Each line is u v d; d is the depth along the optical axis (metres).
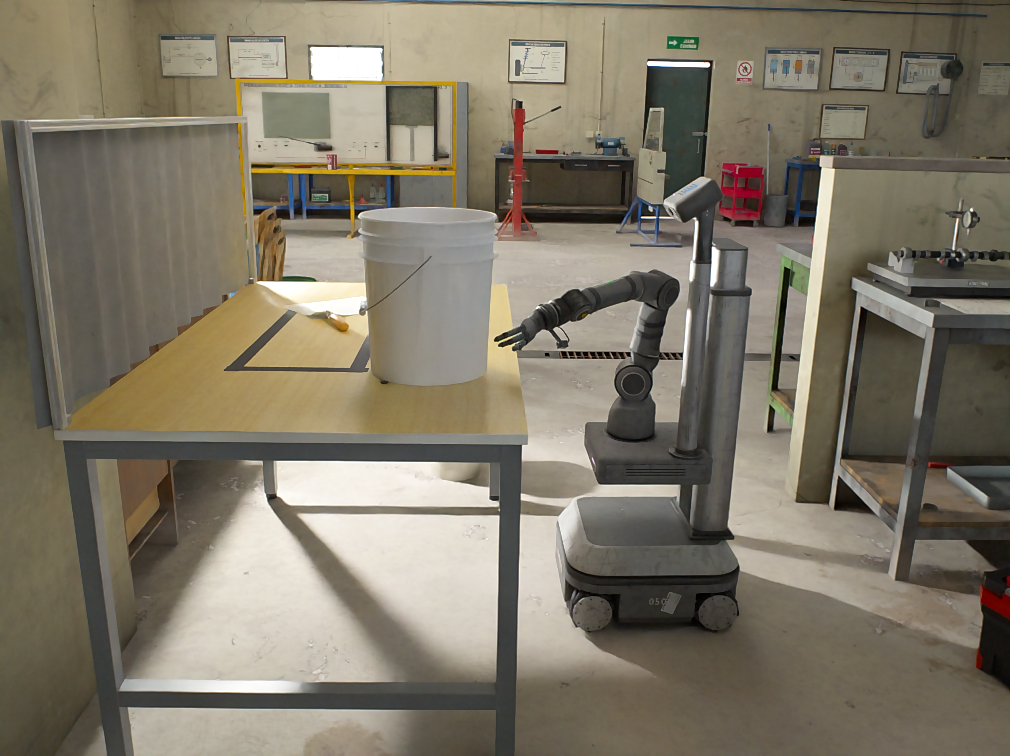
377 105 9.781
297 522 3.076
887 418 3.209
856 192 2.976
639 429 2.426
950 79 11.760
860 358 3.118
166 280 2.258
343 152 9.919
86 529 1.707
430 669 2.275
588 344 5.522
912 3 11.461
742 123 11.899
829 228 3.009
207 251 2.628
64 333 1.720
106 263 1.907
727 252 2.255
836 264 3.045
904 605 2.605
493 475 3.245
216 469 3.515
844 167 2.952
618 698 2.172
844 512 3.221
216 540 2.935
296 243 9.501
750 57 11.659
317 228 10.732
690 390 2.274
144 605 2.540
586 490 3.379
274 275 4.161
